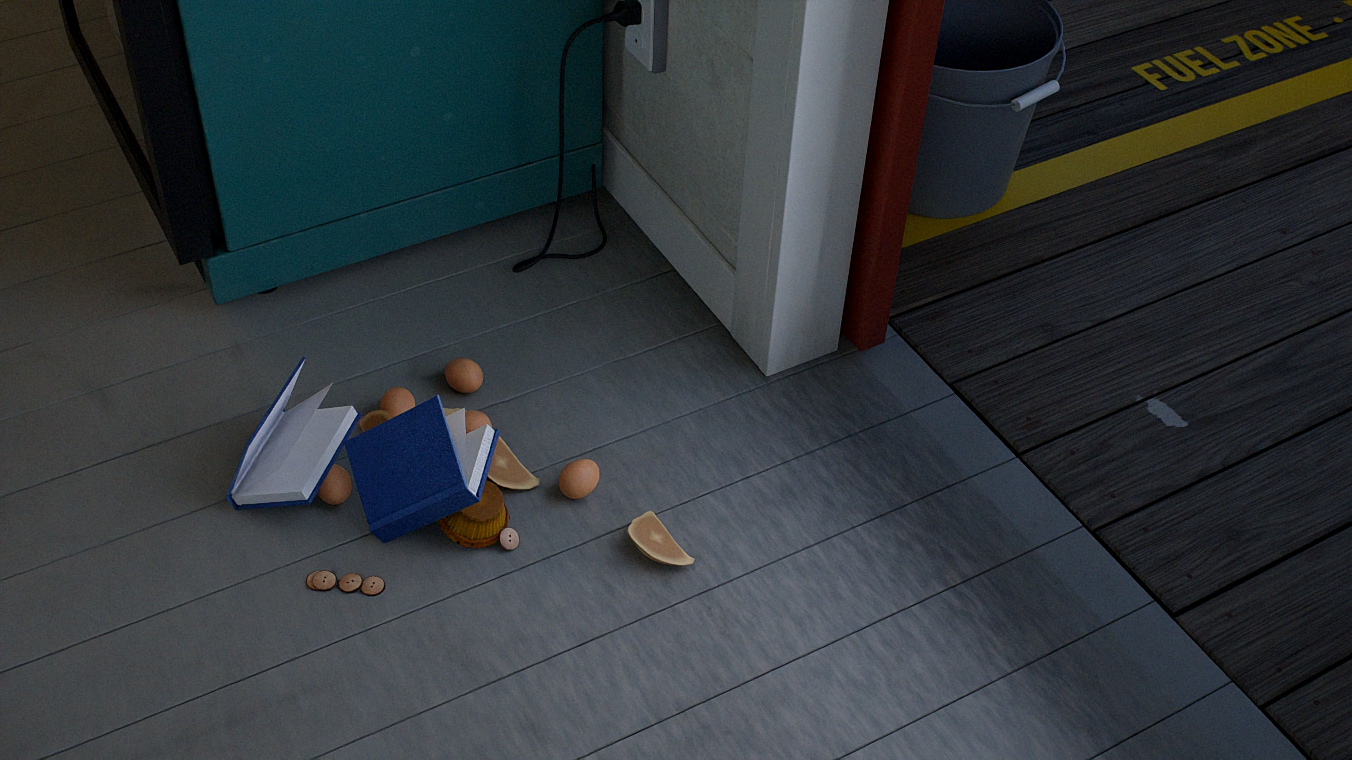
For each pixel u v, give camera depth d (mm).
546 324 2102
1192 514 1895
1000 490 1911
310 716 1638
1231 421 2015
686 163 2074
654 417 1981
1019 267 2234
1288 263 2259
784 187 1831
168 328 2068
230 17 1801
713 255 2067
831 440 1963
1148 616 1777
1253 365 2095
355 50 1916
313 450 1845
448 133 2071
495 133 2112
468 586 1773
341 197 2048
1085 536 1862
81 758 1589
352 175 2035
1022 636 1750
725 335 2099
